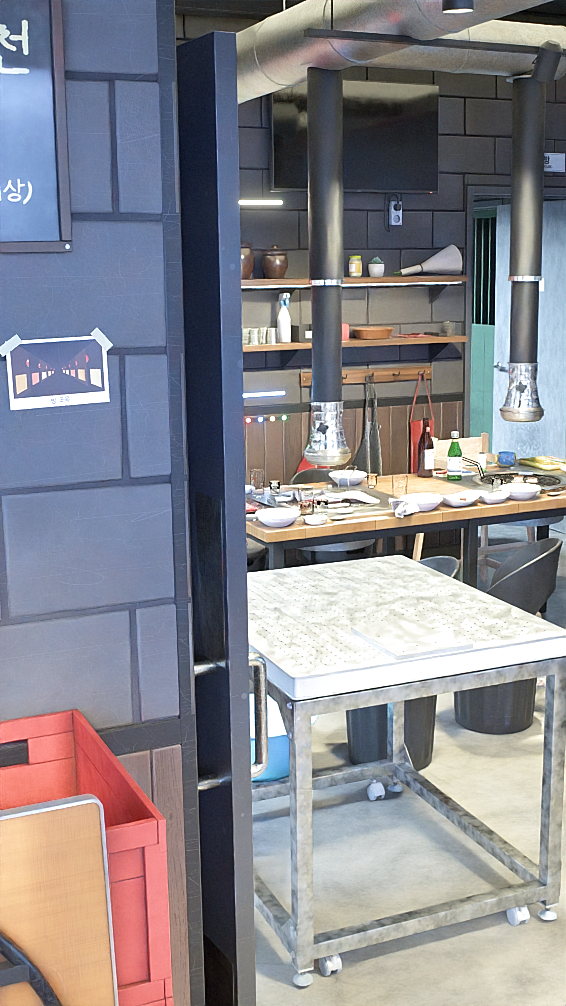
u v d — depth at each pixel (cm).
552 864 303.1
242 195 592.1
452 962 290.2
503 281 780.3
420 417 657.8
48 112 167.3
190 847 198.8
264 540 431.7
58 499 179.0
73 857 141.0
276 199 599.8
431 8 360.2
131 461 182.6
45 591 180.6
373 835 356.3
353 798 381.4
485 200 805.9
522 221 493.3
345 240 619.9
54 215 170.2
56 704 184.5
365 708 395.3
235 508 201.1
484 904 296.8
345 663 272.2
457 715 440.9
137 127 173.9
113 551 184.1
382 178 612.9
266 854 345.7
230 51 186.8
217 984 226.1
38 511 178.0
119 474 182.3
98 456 180.4
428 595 326.7
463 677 281.7
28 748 181.6
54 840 139.8
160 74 173.7
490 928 304.9
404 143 614.6
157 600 189.0
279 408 621.1
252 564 536.7
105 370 178.1
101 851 142.4
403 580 342.6
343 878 331.5
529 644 287.4
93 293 175.6
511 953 293.6
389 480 527.6
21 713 182.4
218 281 193.1
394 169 614.9
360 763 402.3
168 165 176.6
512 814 368.3
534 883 305.0
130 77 172.5
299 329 598.3
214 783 214.4
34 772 182.6
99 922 143.1
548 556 414.3
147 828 146.5
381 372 640.4
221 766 213.3
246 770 211.2
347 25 404.1
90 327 176.3
